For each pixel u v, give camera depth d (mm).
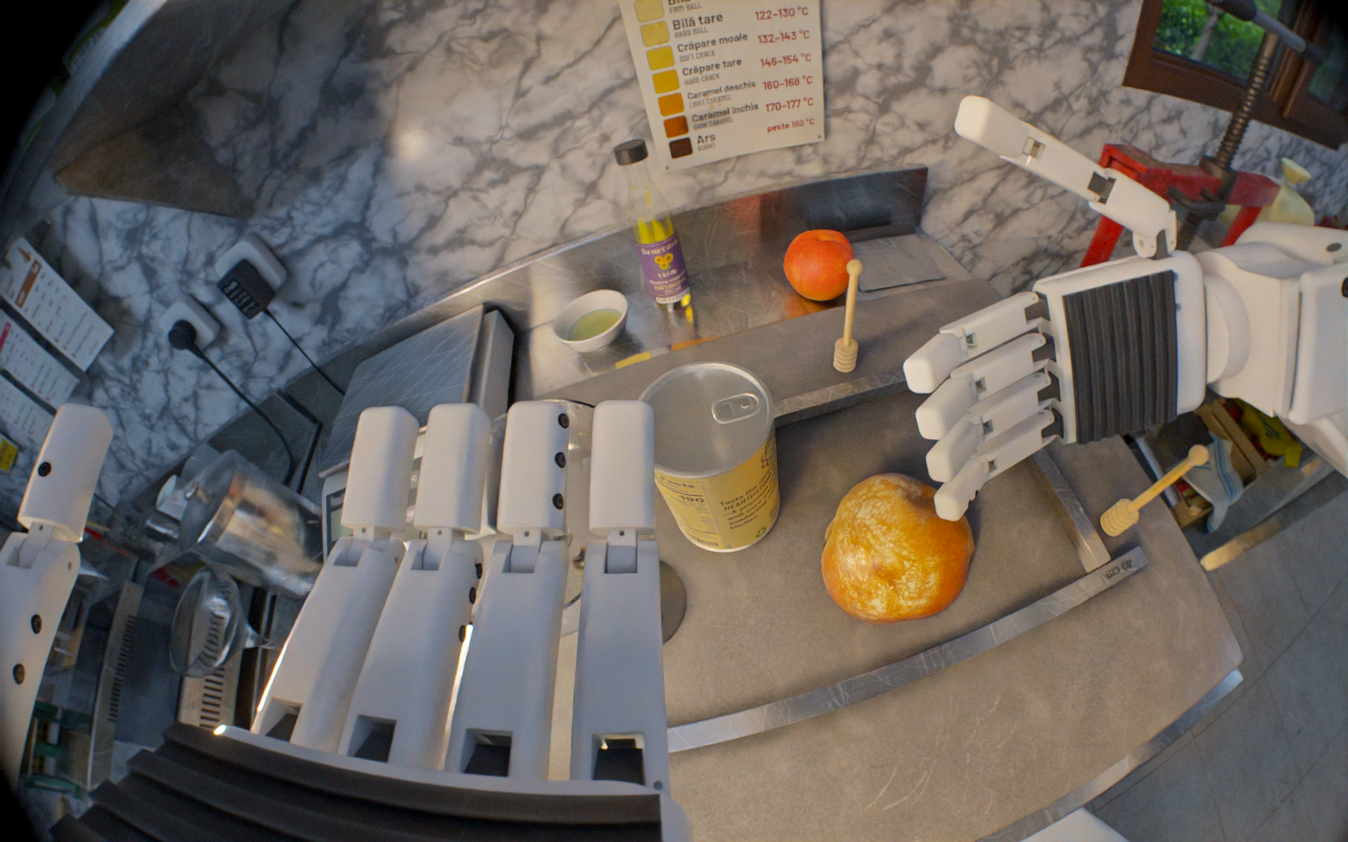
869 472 326
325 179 334
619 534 89
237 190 281
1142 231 120
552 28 298
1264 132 387
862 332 403
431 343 464
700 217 487
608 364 490
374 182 363
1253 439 837
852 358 369
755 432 233
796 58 363
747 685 263
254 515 316
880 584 236
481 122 356
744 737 246
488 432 96
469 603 80
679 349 431
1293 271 77
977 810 195
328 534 383
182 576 342
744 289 522
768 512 294
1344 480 301
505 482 86
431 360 444
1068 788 185
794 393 377
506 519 83
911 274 487
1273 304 86
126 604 370
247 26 153
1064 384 160
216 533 276
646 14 302
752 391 247
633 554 86
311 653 57
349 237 400
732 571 305
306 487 495
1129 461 285
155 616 318
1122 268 132
